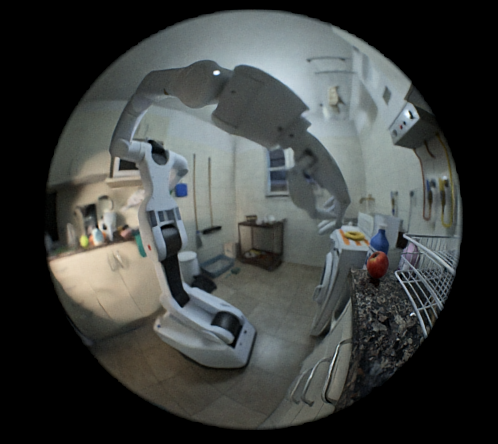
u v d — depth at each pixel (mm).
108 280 344
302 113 85
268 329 753
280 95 76
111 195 644
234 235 2480
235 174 2363
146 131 633
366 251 403
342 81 446
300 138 104
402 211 387
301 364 339
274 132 105
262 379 279
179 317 463
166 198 474
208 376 267
